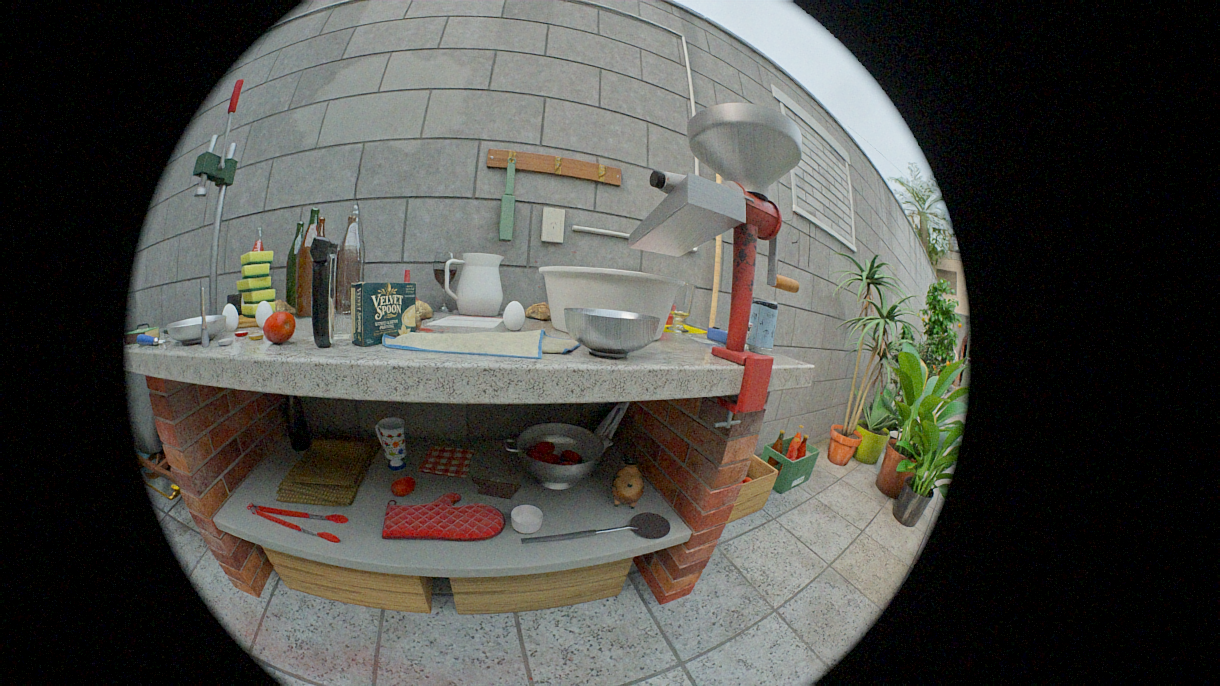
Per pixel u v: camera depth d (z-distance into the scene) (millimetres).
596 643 599
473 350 408
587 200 1014
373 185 844
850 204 1374
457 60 785
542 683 466
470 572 539
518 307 609
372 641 491
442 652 524
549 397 382
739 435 603
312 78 644
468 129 872
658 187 409
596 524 709
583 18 813
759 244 1216
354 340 392
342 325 565
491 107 867
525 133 916
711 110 368
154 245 532
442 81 799
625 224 1061
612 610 718
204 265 694
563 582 700
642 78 939
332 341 370
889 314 1004
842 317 1520
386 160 834
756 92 1044
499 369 361
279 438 816
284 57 547
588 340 417
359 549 513
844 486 1146
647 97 961
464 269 837
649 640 592
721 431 620
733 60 976
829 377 1593
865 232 1477
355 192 833
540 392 378
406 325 462
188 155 498
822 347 1499
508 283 1020
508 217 911
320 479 671
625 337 397
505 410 1111
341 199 826
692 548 676
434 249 943
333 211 829
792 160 363
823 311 1439
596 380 391
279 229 782
